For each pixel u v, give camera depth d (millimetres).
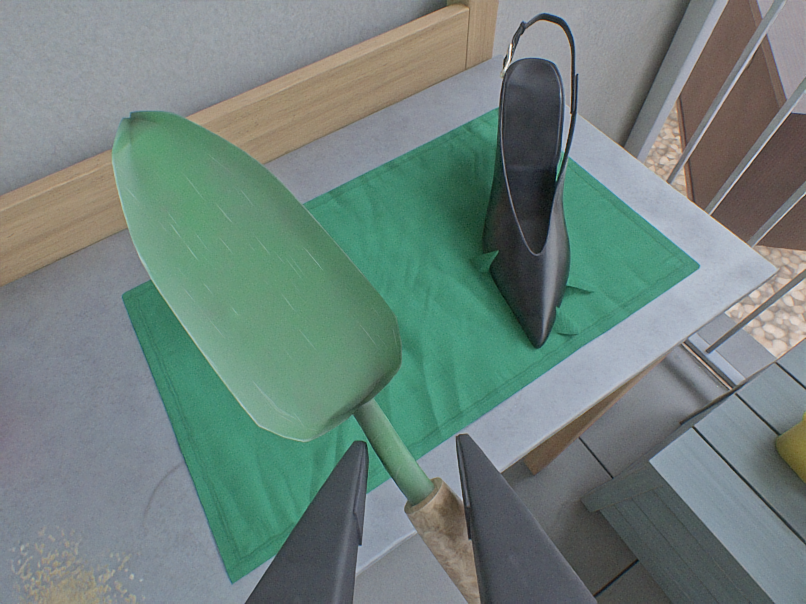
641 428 1181
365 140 510
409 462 183
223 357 192
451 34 513
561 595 125
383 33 521
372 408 202
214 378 382
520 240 385
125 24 386
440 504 175
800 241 1266
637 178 463
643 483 805
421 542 1083
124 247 455
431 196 464
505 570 134
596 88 829
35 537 331
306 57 492
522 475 1142
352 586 149
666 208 442
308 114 488
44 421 372
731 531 658
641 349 375
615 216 440
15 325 418
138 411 372
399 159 492
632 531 956
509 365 373
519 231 386
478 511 156
